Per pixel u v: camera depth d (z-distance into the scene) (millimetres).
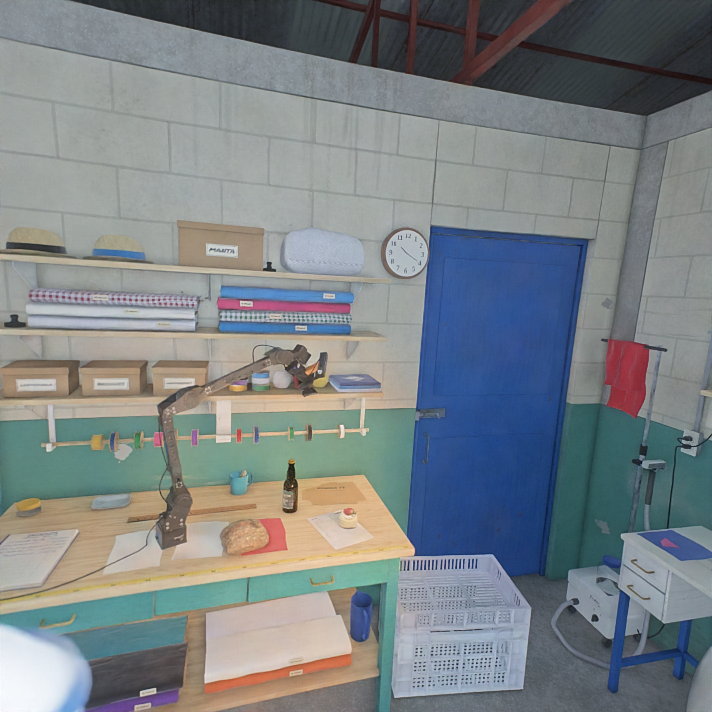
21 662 463
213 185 1968
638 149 2527
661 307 2393
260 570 1585
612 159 2490
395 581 1795
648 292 2464
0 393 1767
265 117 1979
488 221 2354
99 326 1743
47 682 471
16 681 449
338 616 2025
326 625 1966
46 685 468
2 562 1542
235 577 1564
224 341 2093
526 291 2559
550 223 2455
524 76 4640
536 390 2696
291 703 1982
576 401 2714
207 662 1760
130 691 1646
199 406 2114
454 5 3812
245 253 1841
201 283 2023
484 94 2230
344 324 2044
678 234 2313
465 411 2591
